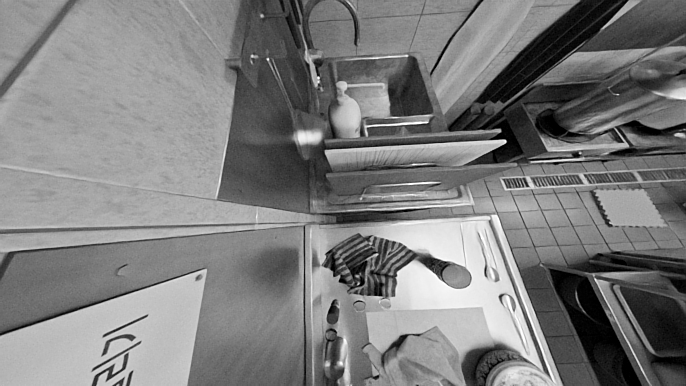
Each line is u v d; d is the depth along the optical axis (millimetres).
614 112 921
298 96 571
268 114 326
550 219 1387
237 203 213
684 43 924
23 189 74
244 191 225
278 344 278
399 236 582
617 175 1504
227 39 224
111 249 99
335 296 528
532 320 482
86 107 95
